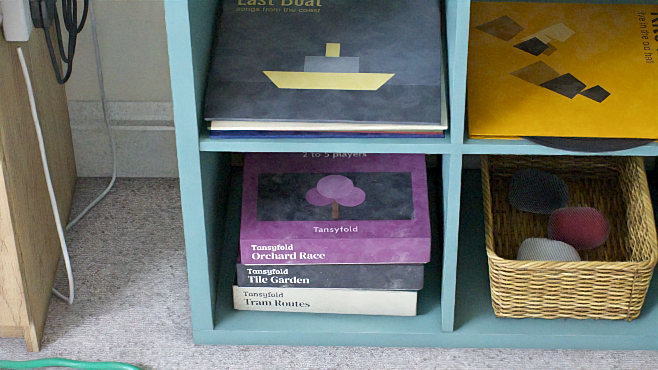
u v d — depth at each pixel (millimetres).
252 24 2414
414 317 2490
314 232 2393
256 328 2475
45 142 2516
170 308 2552
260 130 2259
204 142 2250
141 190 2764
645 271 2399
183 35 2135
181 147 2252
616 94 2306
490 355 2470
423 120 2240
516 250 2590
